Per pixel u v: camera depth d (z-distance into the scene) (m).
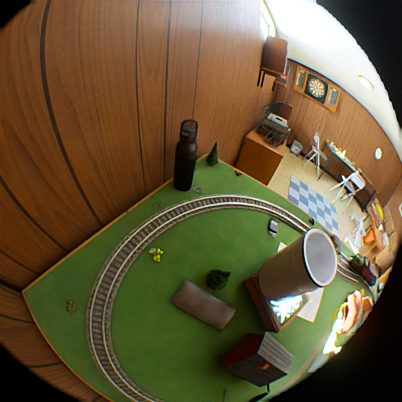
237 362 0.105
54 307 0.209
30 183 0.201
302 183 1.830
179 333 0.222
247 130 1.390
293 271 0.167
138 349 0.181
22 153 0.164
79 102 0.213
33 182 0.206
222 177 0.620
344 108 1.154
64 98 0.184
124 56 0.215
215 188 0.569
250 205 0.506
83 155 0.283
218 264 0.358
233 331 0.215
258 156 1.337
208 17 0.249
